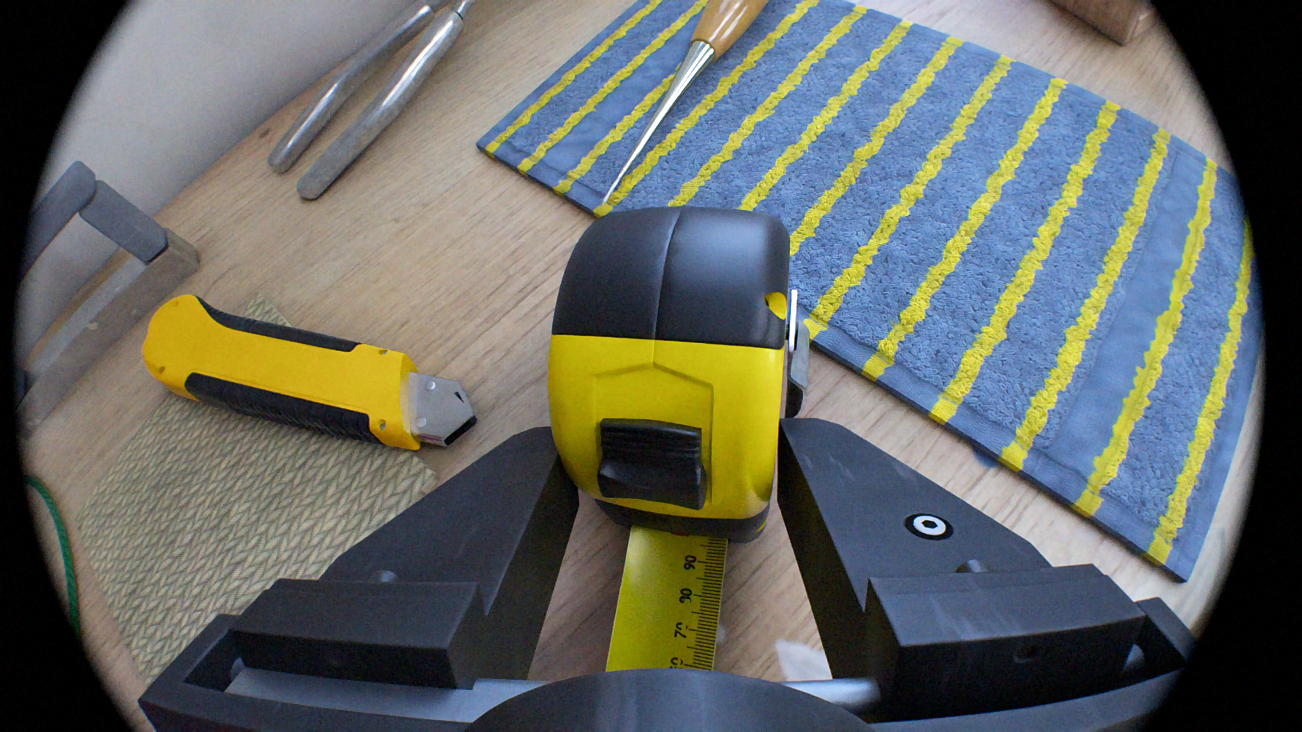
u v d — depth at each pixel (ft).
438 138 0.940
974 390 0.575
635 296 0.384
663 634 0.528
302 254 0.889
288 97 1.110
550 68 0.962
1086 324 0.577
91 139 0.873
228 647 0.249
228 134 1.072
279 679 0.227
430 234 0.845
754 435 0.372
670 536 0.570
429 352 0.751
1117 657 0.200
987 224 0.653
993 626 0.204
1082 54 0.759
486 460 0.430
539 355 0.715
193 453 0.745
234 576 0.650
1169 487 0.489
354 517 0.653
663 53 0.900
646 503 0.441
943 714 0.212
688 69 0.809
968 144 0.709
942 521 0.310
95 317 0.853
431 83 1.018
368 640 0.221
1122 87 0.720
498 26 1.057
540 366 0.708
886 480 0.361
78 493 0.784
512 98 0.946
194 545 0.681
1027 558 0.271
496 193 0.854
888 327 0.624
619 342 0.381
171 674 0.218
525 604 0.328
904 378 0.596
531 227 0.810
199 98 0.986
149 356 0.709
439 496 0.381
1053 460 0.528
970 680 0.206
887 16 0.844
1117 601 0.204
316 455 0.701
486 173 0.877
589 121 0.862
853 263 0.667
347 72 0.988
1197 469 0.488
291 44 1.043
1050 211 0.644
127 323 0.904
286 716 0.203
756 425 0.370
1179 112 0.683
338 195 0.933
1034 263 0.620
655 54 0.903
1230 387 0.509
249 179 1.018
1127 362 0.550
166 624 0.639
